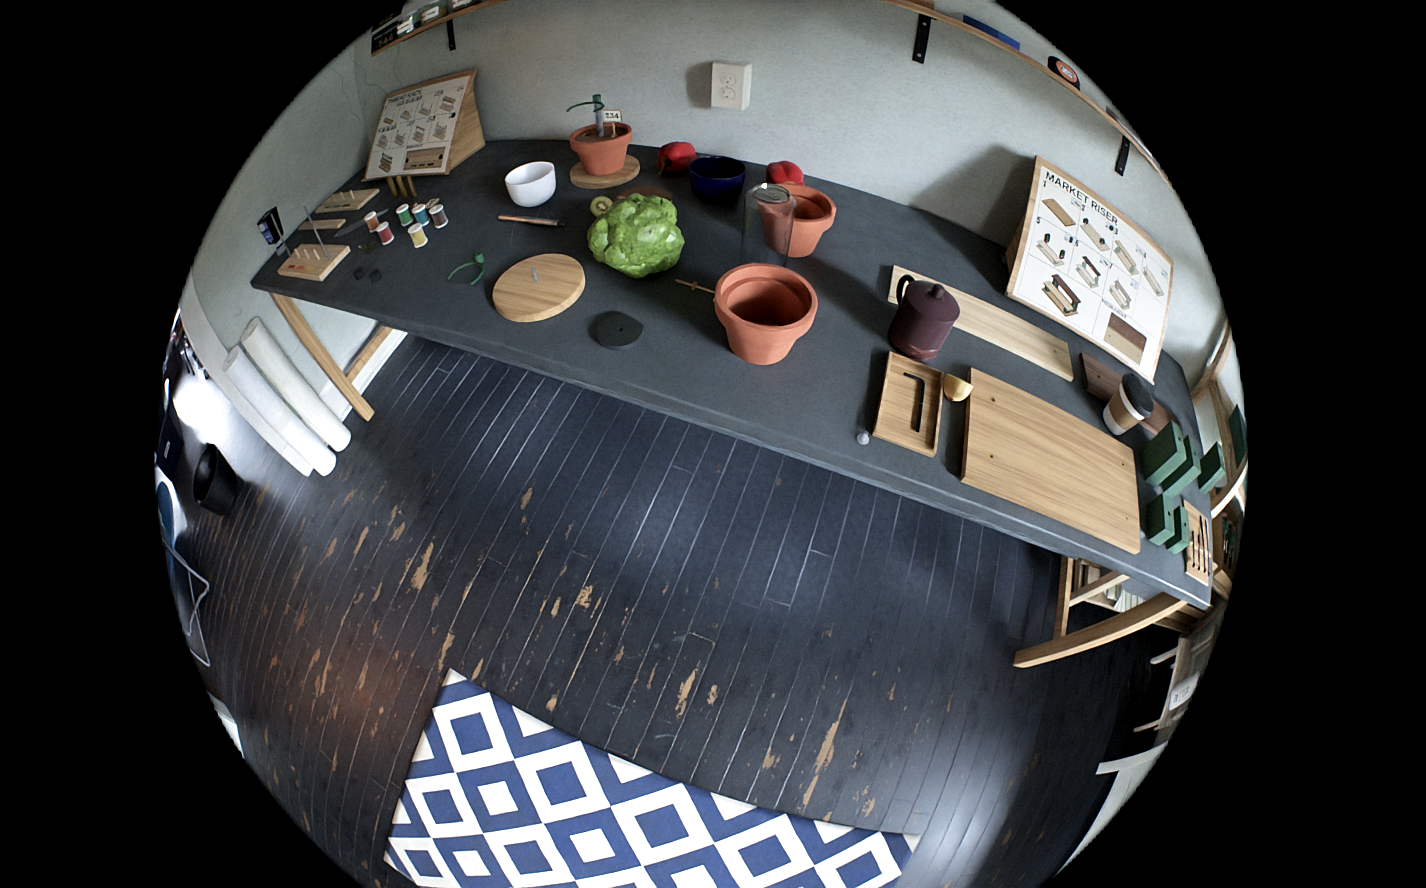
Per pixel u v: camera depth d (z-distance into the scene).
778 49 0.694
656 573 1.383
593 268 0.755
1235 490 0.461
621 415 1.641
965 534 1.442
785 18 0.617
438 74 0.879
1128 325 0.665
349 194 1.001
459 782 1.036
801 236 0.722
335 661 1.171
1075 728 1.070
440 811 0.975
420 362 1.767
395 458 1.548
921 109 0.696
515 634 1.279
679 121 0.933
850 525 1.459
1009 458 0.575
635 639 1.288
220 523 1.357
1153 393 0.680
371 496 1.472
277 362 1.099
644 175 0.916
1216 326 0.534
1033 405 0.621
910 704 1.187
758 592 1.359
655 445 1.586
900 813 1.018
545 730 1.144
